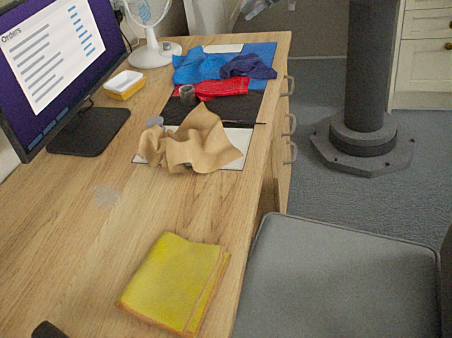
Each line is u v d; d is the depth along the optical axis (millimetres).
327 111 2252
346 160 1841
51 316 703
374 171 1763
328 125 2075
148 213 863
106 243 816
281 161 1464
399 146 1851
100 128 1160
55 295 737
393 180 1751
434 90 1970
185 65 1367
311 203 1731
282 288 947
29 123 910
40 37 945
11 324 704
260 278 973
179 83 1291
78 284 747
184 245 765
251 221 794
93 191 956
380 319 844
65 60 1025
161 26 2048
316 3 3614
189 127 1074
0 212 956
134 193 923
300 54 2870
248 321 892
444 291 809
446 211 1572
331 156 1881
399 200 1657
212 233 787
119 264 767
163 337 635
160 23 2035
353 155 1855
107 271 759
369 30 1570
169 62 1454
